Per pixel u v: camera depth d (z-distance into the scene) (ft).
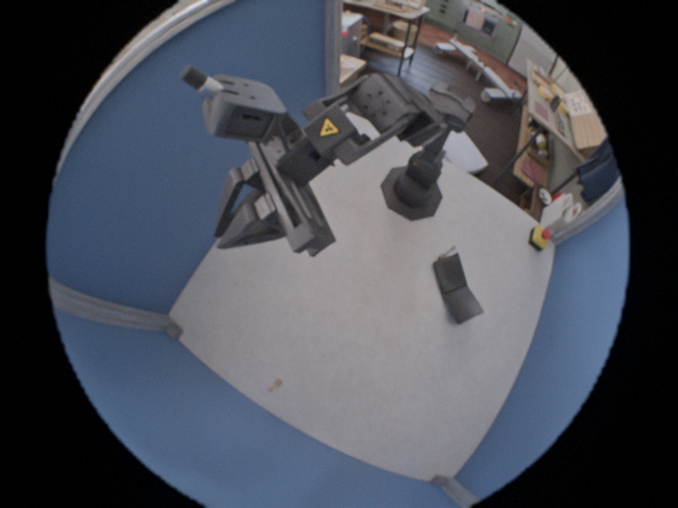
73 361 0.560
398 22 7.183
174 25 0.722
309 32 1.850
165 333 2.108
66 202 0.764
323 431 1.998
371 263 2.515
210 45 1.153
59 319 0.656
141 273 1.702
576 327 1.575
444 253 2.557
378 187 2.782
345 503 1.033
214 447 1.047
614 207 1.375
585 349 1.271
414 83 6.916
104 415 0.495
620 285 1.009
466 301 2.294
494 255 2.557
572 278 1.983
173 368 1.624
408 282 2.460
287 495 0.921
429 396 2.107
